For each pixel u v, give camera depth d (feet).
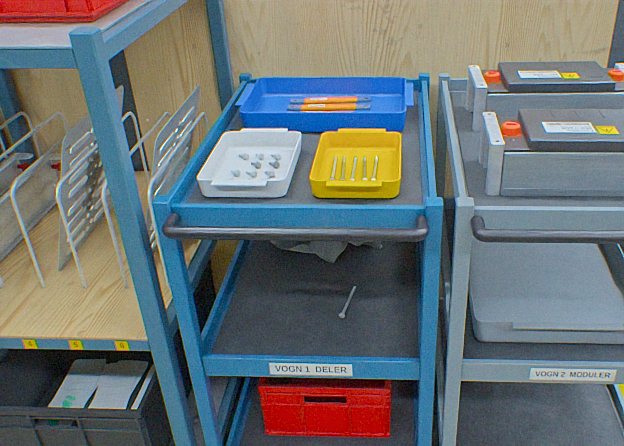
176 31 5.446
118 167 3.402
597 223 3.483
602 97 4.467
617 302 4.676
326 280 4.988
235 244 6.557
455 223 3.519
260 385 4.879
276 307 4.711
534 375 4.080
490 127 3.833
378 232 3.343
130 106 5.816
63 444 4.844
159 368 4.158
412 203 3.724
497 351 4.273
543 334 4.275
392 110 4.954
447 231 5.575
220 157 4.199
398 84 5.189
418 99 5.207
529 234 3.307
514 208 3.470
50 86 5.755
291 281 4.984
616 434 5.125
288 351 4.305
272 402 4.978
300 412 5.023
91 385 5.759
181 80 5.671
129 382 5.784
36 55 3.119
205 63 5.580
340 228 3.368
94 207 5.032
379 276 5.022
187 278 3.841
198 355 4.087
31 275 4.652
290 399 4.952
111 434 4.761
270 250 5.364
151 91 5.737
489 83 4.601
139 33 3.624
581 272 5.002
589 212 3.449
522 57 5.429
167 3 4.050
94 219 5.098
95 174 4.828
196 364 4.129
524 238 3.309
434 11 5.265
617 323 4.194
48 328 4.142
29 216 5.249
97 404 5.565
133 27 3.543
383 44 5.425
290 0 5.271
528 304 4.672
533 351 4.267
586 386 5.574
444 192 6.136
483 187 3.878
